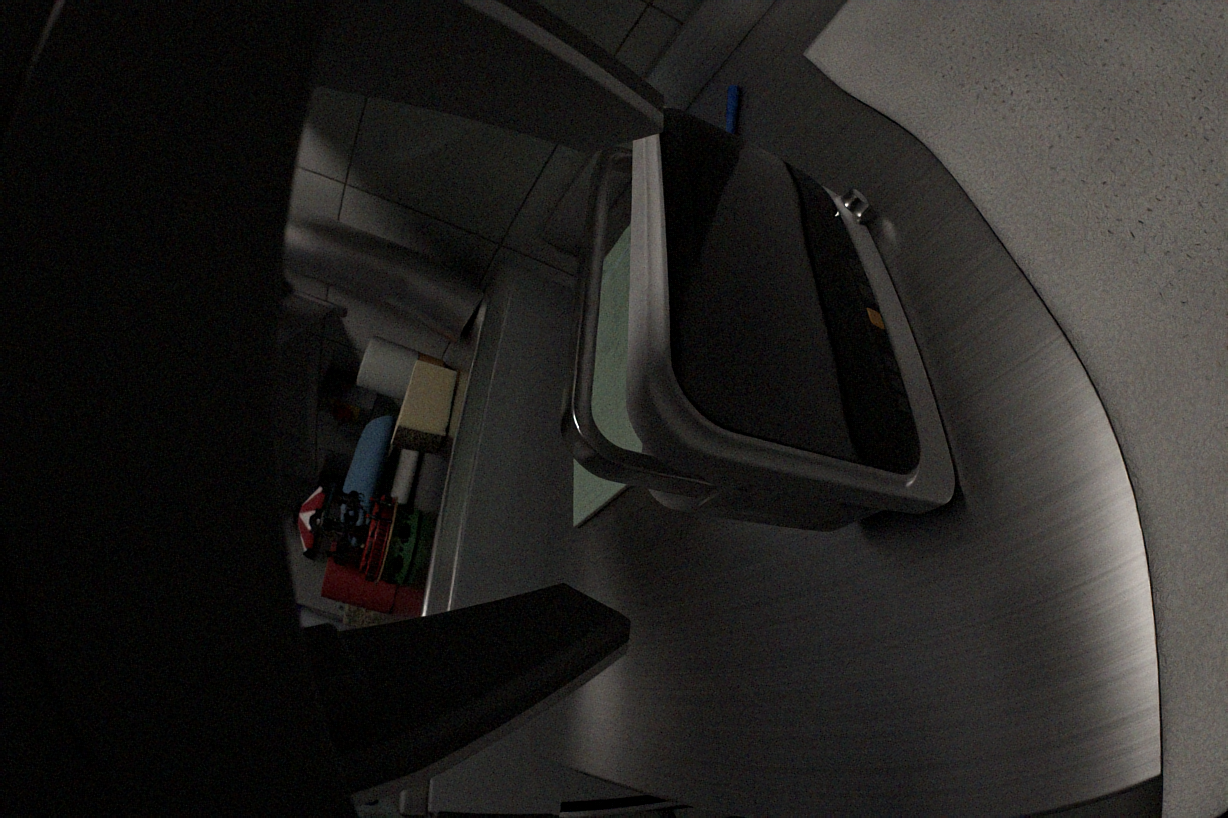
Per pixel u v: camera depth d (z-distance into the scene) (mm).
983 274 148
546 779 342
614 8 416
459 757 53
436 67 59
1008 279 136
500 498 476
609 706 266
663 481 129
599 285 153
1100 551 79
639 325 120
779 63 337
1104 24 78
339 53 52
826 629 164
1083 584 81
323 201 629
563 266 728
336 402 967
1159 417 69
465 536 438
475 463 483
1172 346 67
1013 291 134
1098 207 97
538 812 319
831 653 157
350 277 607
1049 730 67
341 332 881
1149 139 71
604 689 278
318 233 578
